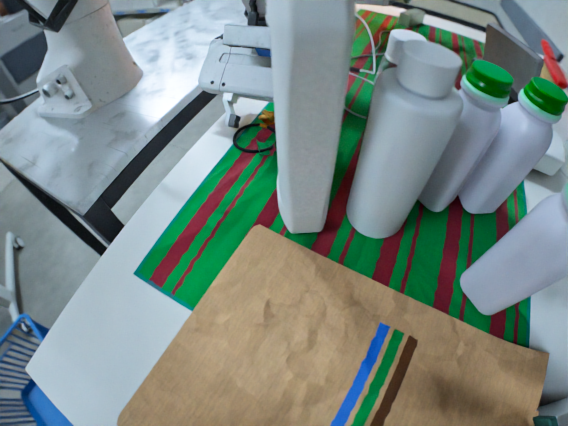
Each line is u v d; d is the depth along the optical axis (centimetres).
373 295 25.0
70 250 129.5
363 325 23.4
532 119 19.0
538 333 21.2
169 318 24.3
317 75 14.8
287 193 23.9
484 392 18.7
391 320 23.5
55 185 29.4
